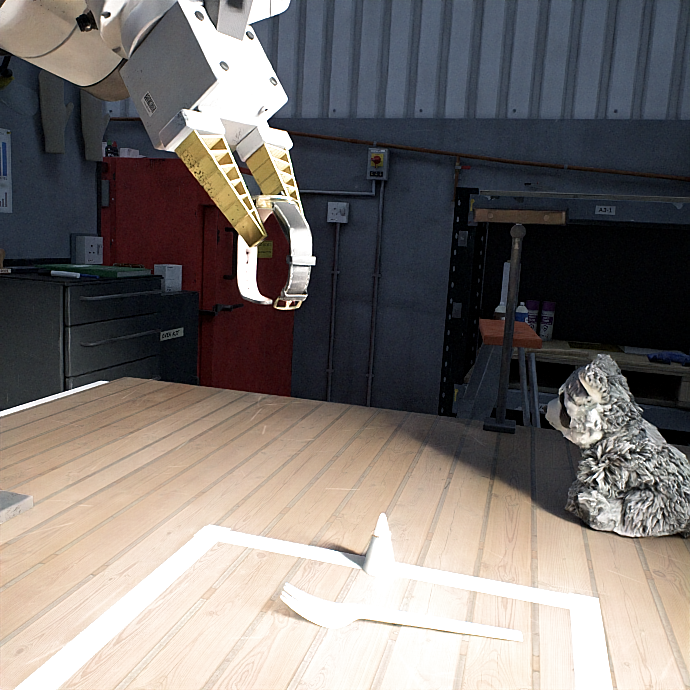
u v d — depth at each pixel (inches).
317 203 156.06
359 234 154.00
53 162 103.68
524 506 35.50
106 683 19.90
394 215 150.97
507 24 141.02
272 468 39.08
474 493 36.96
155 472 37.34
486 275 142.91
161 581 25.85
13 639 21.71
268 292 142.02
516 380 125.50
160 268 106.80
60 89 100.44
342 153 152.72
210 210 117.64
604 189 137.14
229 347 127.07
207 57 14.19
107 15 15.44
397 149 148.83
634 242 133.32
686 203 108.47
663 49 131.63
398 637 23.10
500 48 140.71
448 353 123.52
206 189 14.54
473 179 144.74
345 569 27.65
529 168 141.00
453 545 30.43
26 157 98.34
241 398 55.08
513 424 50.05
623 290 135.10
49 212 103.96
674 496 31.73
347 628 23.47
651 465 32.15
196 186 115.90
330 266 157.12
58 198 105.52
